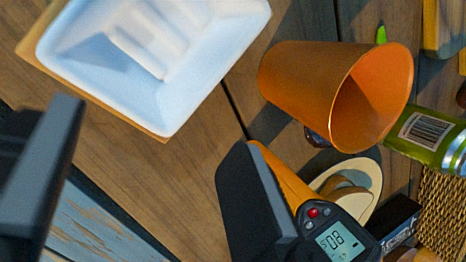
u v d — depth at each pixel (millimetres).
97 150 199
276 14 219
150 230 256
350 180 351
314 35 247
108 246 608
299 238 70
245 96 240
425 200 521
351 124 209
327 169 314
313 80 168
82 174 960
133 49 157
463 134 258
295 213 191
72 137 52
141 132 209
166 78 177
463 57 377
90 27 136
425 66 356
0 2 141
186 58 176
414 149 292
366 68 201
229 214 82
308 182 310
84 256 589
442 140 267
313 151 322
